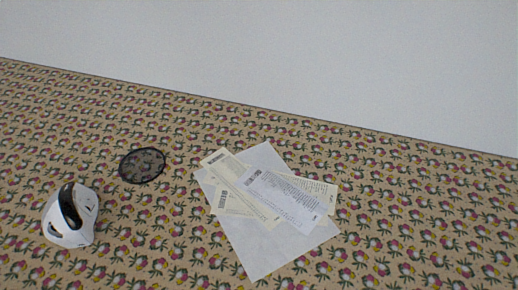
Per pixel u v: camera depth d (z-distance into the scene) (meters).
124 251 0.433
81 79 0.718
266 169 0.529
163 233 0.451
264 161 0.542
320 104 0.591
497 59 0.439
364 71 0.515
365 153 0.554
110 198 0.493
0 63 0.768
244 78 0.602
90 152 0.561
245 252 0.430
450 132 0.546
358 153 0.554
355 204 0.482
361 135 0.585
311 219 0.463
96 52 0.673
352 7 0.449
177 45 0.594
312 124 0.606
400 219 0.463
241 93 0.631
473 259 0.421
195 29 0.557
